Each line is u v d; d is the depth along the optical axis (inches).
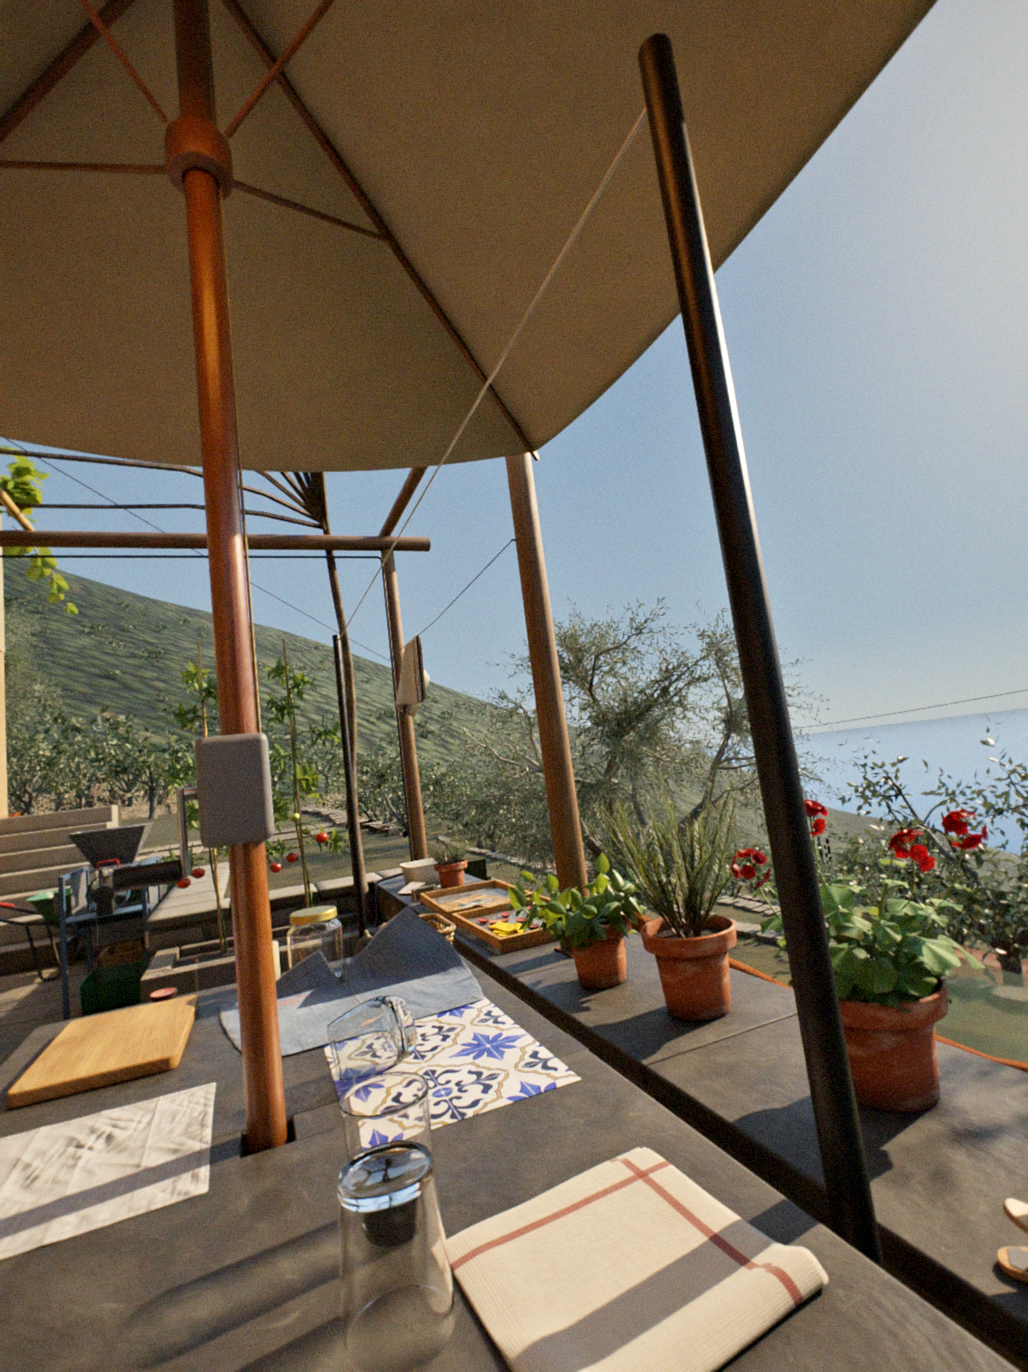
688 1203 20.24
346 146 45.63
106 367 53.31
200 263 31.96
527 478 81.90
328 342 55.80
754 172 38.15
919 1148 33.89
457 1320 17.23
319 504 139.23
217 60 40.76
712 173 38.86
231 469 31.08
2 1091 35.74
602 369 55.47
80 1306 19.31
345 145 45.57
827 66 33.53
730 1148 39.67
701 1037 49.78
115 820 278.43
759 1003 54.72
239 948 28.07
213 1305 18.75
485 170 42.68
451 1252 19.50
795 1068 43.49
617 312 49.15
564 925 61.83
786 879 21.43
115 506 129.22
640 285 46.44
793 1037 47.92
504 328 55.75
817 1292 16.72
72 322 50.73
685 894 56.68
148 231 46.76
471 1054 33.22
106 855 155.79
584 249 45.49
